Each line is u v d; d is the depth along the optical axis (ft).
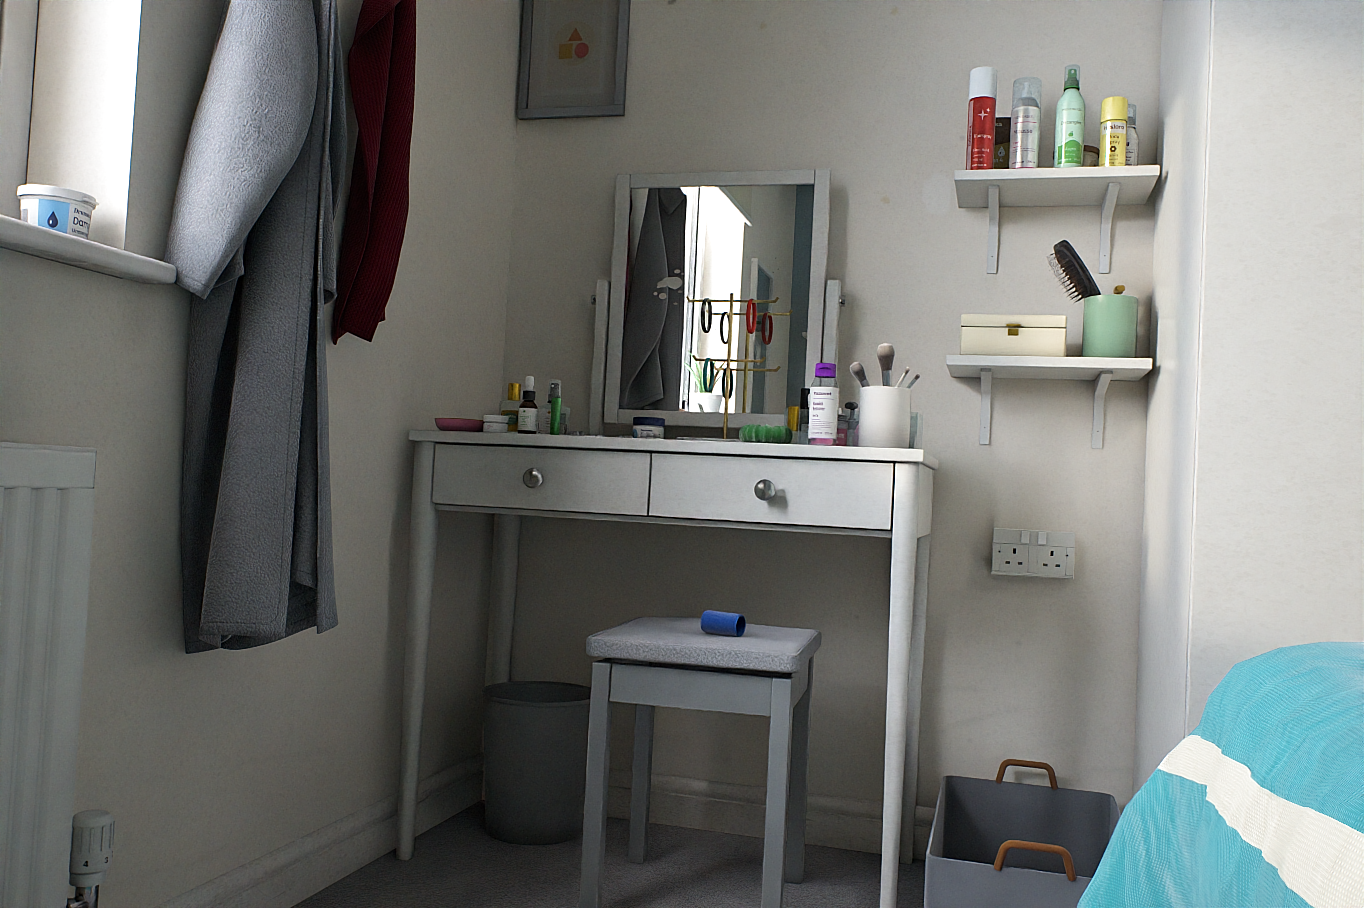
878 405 6.004
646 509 6.228
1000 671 7.031
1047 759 6.934
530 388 6.516
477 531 7.743
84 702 4.455
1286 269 4.967
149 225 4.686
